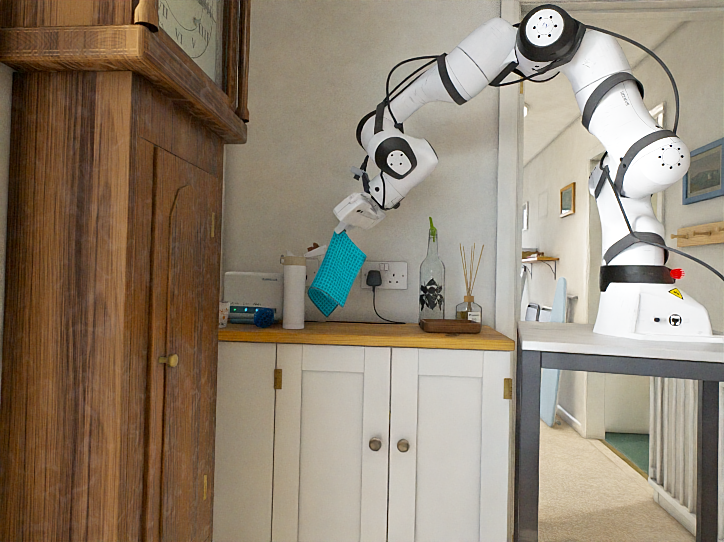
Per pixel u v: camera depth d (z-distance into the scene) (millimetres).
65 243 692
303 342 1166
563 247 3936
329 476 1174
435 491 1152
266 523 1176
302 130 1544
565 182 3922
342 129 1533
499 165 1473
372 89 1528
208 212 954
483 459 1137
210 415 1004
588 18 1542
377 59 1528
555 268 4121
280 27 1557
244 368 1189
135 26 649
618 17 1532
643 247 911
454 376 1154
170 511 812
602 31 908
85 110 694
